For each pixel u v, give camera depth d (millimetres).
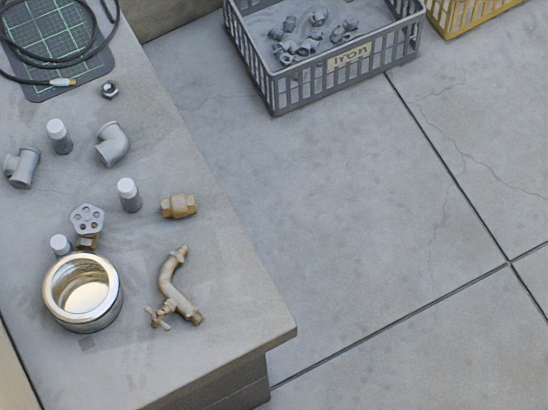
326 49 2829
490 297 2562
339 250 2616
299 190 2680
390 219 2644
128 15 2715
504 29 2845
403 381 2488
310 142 2730
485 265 2593
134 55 2117
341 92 2783
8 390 1544
